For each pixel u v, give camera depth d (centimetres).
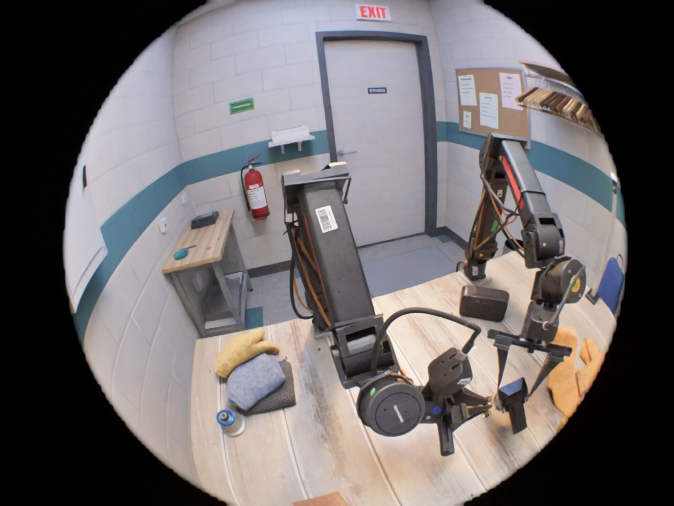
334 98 211.1
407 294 75.9
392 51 199.3
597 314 49.9
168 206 156.2
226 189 212.3
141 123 112.7
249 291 236.7
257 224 233.8
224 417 40.7
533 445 27.3
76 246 43.8
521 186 39.7
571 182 115.0
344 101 214.4
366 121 227.4
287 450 39.0
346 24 169.1
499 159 47.6
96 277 66.5
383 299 75.3
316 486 31.7
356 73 204.1
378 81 211.7
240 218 227.4
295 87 188.8
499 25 105.0
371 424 23.1
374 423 23.2
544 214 35.6
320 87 193.6
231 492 27.1
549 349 31.4
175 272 139.4
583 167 100.2
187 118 174.8
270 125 198.5
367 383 27.1
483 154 52.7
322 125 209.3
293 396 48.5
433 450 36.1
